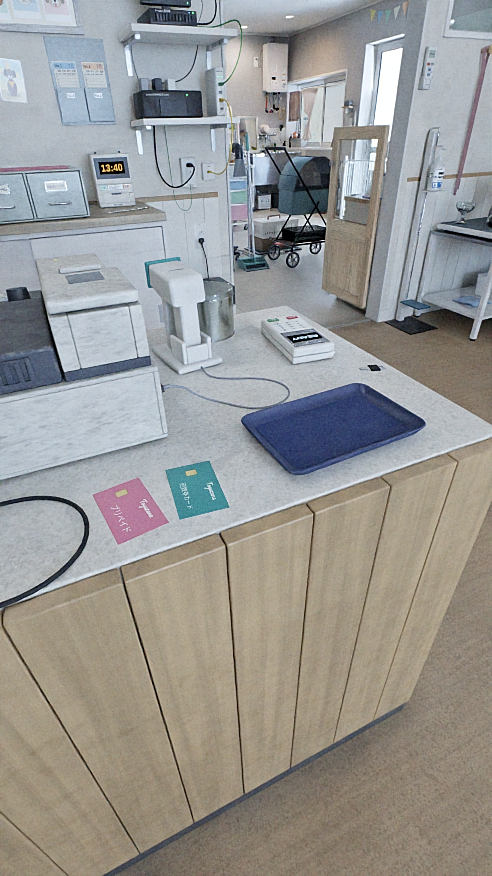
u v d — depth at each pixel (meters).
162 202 2.074
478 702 0.997
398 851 0.794
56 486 0.494
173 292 0.664
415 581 0.641
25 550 0.418
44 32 1.606
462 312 2.717
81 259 0.687
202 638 0.485
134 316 0.469
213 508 0.457
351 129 2.716
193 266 2.292
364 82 5.856
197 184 2.098
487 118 2.556
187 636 0.471
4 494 0.485
